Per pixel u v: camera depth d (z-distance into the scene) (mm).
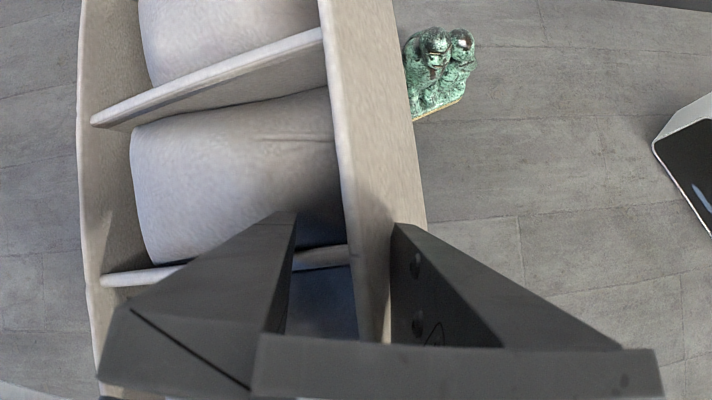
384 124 170
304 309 168
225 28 170
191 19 173
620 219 305
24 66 314
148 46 189
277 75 178
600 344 60
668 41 328
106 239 200
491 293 82
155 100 183
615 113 316
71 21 319
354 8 162
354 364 51
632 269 300
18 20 320
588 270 299
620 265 300
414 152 198
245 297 67
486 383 51
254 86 186
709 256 302
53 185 301
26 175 301
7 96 310
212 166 157
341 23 150
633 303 296
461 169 307
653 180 309
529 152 310
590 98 317
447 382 51
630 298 297
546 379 51
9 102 309
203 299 65
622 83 320
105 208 202
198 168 159
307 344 52
